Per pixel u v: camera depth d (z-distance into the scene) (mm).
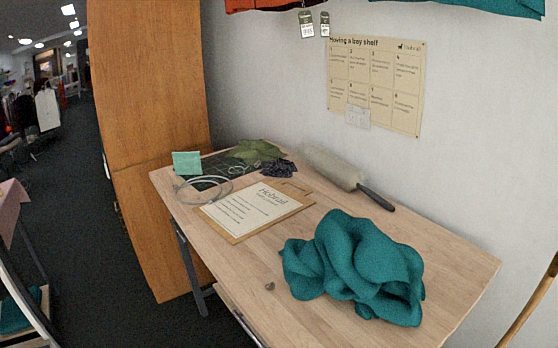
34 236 2244
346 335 545
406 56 807
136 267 1993
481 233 769
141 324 1549
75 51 12935
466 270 665
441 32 682
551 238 563
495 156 674
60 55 12441
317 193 1037
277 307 619
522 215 637
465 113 716
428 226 843
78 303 1620
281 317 594
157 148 1545
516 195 643
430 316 560
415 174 930
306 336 549
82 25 8290
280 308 616
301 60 1210
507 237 692
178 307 1693
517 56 524
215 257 764
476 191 754
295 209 945
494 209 715
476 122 695
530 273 635
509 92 582
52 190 3112
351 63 995
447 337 505
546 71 469
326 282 593
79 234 2318
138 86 1354
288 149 1393
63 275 1837
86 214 2616
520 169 616
